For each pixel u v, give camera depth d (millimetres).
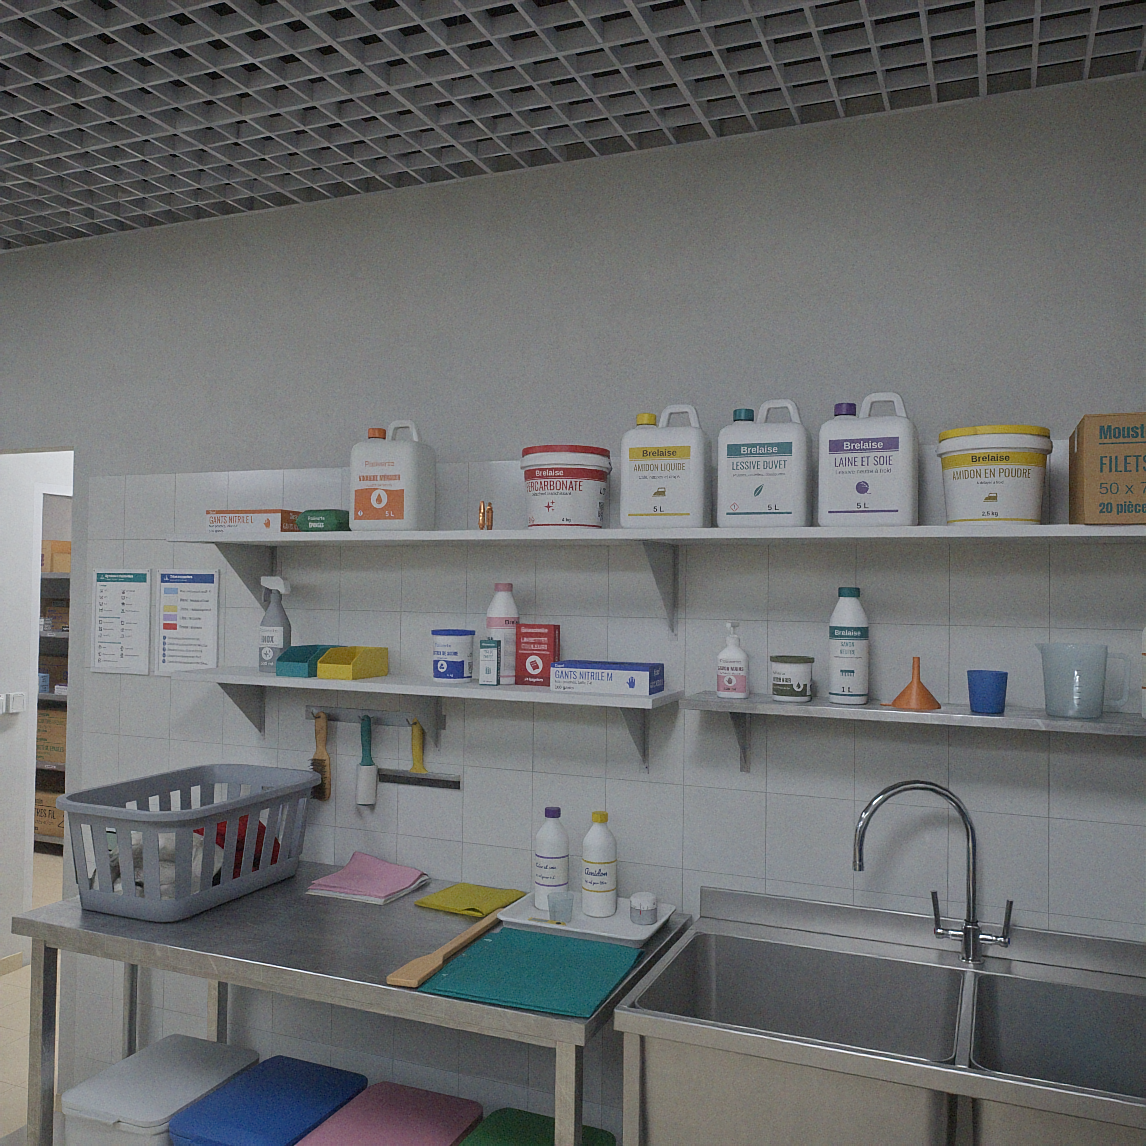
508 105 2341
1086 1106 1596
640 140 2575
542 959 2118
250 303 3028
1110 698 2143
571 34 2085
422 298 2804
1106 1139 1607
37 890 5569
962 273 2277
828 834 2354
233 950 2169
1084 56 2090
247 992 2964
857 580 2345
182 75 2217
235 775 2898
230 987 2988
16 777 4433
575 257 2634
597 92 2281
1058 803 2175
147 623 3134
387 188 2857
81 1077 3197
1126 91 2163
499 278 2716
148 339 3174
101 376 3245
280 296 2987
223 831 2608
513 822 2657
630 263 2576
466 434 2741
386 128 2489
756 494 2207
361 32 2043
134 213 3059
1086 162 2188
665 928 2348
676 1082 1874
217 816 2408
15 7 1966
